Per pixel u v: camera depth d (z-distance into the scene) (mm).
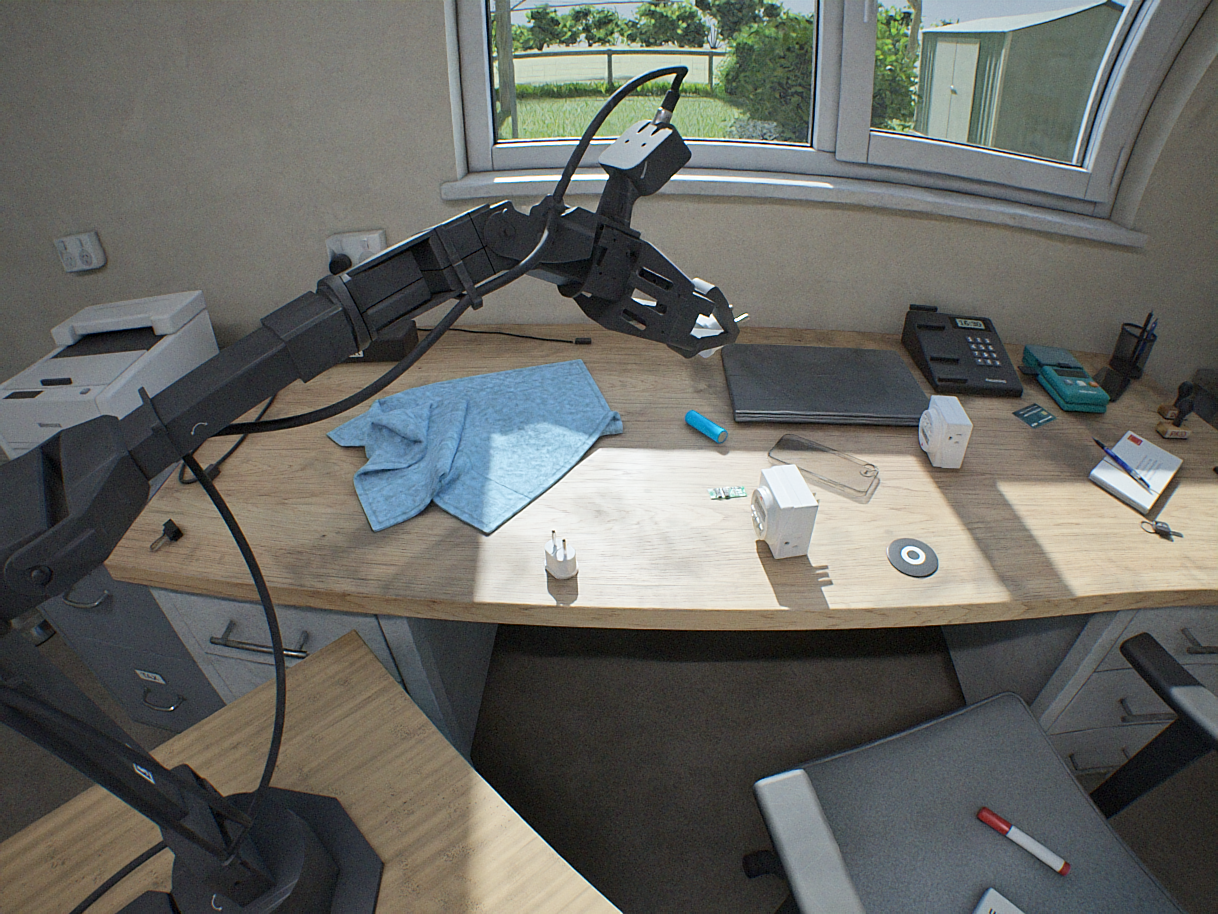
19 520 218
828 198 1084
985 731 808
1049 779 730
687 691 1436
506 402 988
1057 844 650
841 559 739
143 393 281
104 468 238
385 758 597
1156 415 991
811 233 1156
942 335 1111
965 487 838
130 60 971
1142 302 1140
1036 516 781
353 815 541
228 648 879
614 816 1190
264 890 399
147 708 1228
